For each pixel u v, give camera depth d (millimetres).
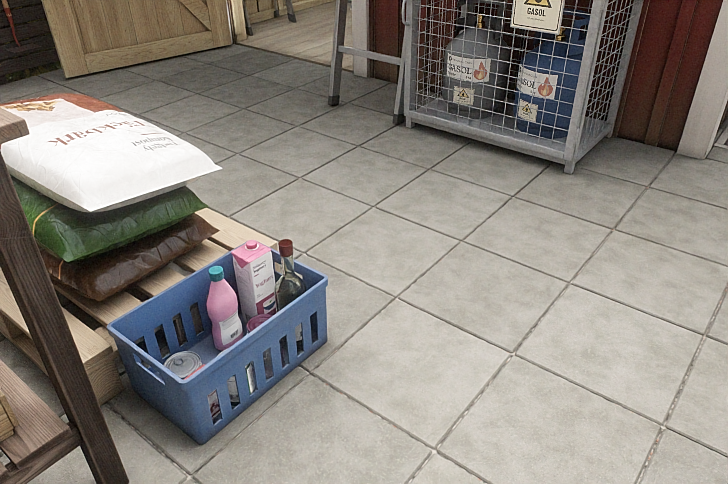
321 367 1410
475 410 1295
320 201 2067
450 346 1461
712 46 2093
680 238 1835
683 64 2216
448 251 1804
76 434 1030
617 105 2385
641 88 2348
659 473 1157
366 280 1688
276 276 1505
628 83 2352
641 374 1373
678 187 2102
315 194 2109
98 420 1045
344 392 1346
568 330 1501
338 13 2621
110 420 1290
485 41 2356
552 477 1155
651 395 1321
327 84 3076
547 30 1994
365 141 2480
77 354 963
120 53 3308
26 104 1509
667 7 2166
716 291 1618
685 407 1290
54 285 1475
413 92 2467
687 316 1535
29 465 975
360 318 1553
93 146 1354
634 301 1589
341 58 2736
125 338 1214
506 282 1667
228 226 1682
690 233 1857
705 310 1553
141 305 1301
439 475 1163
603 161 2284
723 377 1360
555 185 2131
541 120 2272
